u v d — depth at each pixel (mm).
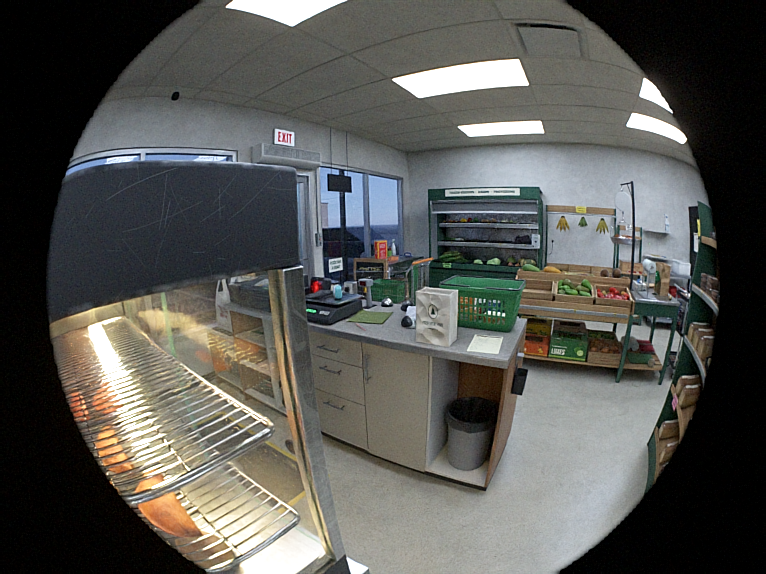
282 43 1713
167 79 1705
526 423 2083
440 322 1414
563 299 2611
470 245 5198
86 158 1444
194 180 165
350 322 1811
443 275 5253
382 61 2172
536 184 4754
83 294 108
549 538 999
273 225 224
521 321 1694
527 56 1831
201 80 1971
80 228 102
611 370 2634
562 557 792
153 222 145
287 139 3374
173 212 156
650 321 3822
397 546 1150
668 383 2042
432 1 1280
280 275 239
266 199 216
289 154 3242
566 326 3069
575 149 4250
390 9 1397
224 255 191
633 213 2380
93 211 109
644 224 3824
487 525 1221
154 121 2003
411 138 4793
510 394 1473
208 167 172
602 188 4143
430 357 1462
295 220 242
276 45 1726
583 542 830
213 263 184
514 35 1549
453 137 4671
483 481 1440
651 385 2138
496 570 887
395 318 1863
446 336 1404
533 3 1046
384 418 1660
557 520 1114
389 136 4656
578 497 1230
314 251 4028
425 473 1683
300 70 2219
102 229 116
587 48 1372
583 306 2501
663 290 2202
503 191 4446
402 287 3850
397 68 2312
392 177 5543
